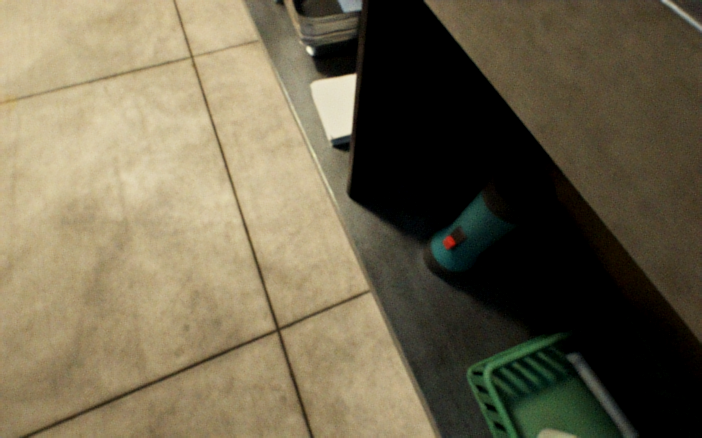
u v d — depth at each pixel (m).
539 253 0.428
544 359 0.370
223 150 0.599
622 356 0.352
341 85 0.514
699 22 0.056
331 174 0.469
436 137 0.397
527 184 0.251
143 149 0.594
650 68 0.064
